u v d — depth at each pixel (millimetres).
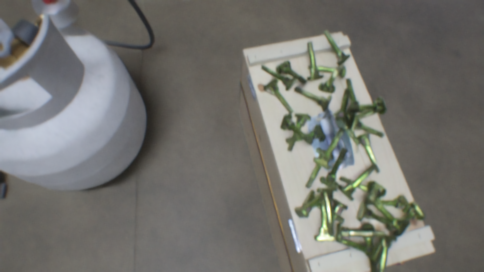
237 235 781
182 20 1006
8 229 767
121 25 992
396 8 1057
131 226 780
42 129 524
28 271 735
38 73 445
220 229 785
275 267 758
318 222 520
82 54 574
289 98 600
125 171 828
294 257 575
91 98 555
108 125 582
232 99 913
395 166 559
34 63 430
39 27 524
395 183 548
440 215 815
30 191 801
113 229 776
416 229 507
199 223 788
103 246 761
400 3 1065
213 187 821
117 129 605
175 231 780
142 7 1020
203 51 967
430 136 894
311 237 512
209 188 820
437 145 885
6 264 739
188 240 773
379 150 569
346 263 484
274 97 599
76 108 541
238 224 791
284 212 578
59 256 750
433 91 947
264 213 803
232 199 812
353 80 619
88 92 554
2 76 404
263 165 681
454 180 850
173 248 765
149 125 876
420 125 905
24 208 786
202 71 942
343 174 551
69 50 505
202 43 978
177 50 966
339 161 515
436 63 984
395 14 1047
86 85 555
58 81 488
